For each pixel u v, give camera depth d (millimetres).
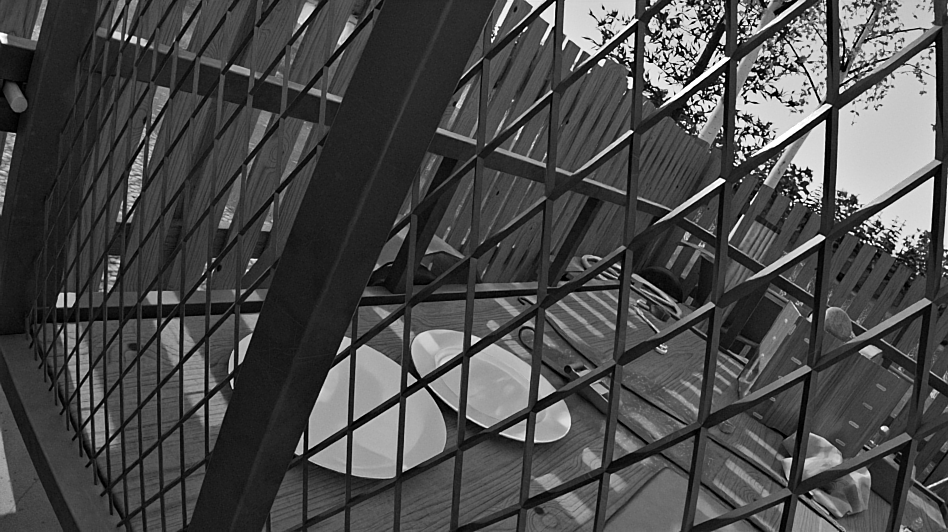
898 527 135
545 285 198
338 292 225
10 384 471
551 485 748
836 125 146
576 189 1343
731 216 3929
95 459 422
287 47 275
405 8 196
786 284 1756
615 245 3508
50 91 435
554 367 1091
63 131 456
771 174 8323
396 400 236
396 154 207
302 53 1289
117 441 487
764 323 3144
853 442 1289
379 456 636
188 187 328
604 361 1269
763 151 157
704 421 167
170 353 631
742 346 3871
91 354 417
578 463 828
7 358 484
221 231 1416
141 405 366
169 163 1195
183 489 338
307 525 269
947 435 3105
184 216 329
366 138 206
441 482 661
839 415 1301
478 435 213
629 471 872
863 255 3439
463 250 2267
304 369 235
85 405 501
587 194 1402
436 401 813
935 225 132
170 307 699
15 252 480
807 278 3638
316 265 221
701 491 901
